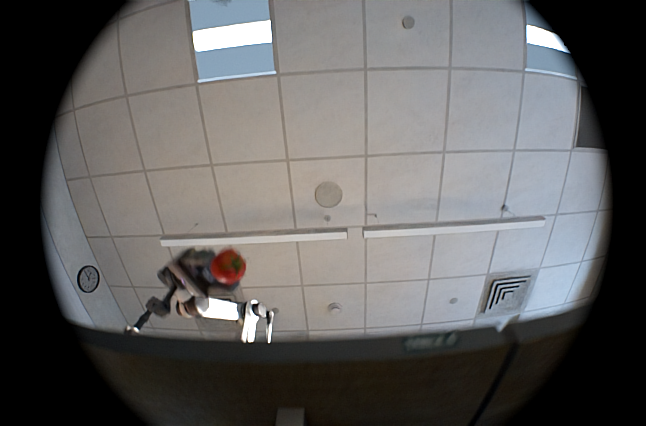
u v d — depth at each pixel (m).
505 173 1.949
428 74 1.685
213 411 0.234
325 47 1.628
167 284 0.538
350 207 2.068
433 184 1.990
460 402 0.227
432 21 1.552
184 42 1.599
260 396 0.219
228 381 0.211
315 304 2.462
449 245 2.204
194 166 1.938
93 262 2.271
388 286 2.375
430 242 2.193
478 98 1.737
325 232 1.791
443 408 0.231
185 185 1.999
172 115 1.790
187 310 0.565
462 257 2.253
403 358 0.196
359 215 2.095
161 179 1.979
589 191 1.998
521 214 2.088
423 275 2.328
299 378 0.206
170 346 0.212
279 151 1.896
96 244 2.229
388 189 2.008
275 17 1.554
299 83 1.716
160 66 1.655
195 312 0.566
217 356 0.203
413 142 1.866
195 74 1.683
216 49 1.672
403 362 0.198
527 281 2.360
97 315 2.221
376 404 0.224
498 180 1.972
